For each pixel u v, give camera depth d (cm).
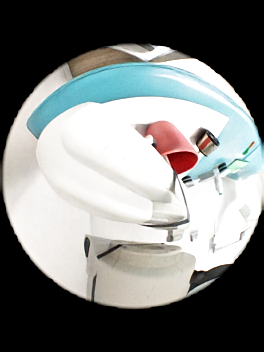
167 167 9.1
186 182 47.1
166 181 7.8
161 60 9.8
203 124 14.2
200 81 5.0
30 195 15.1
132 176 5.3
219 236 41.0
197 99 8.9
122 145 5.2
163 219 6.0
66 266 16.8
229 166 35.9
